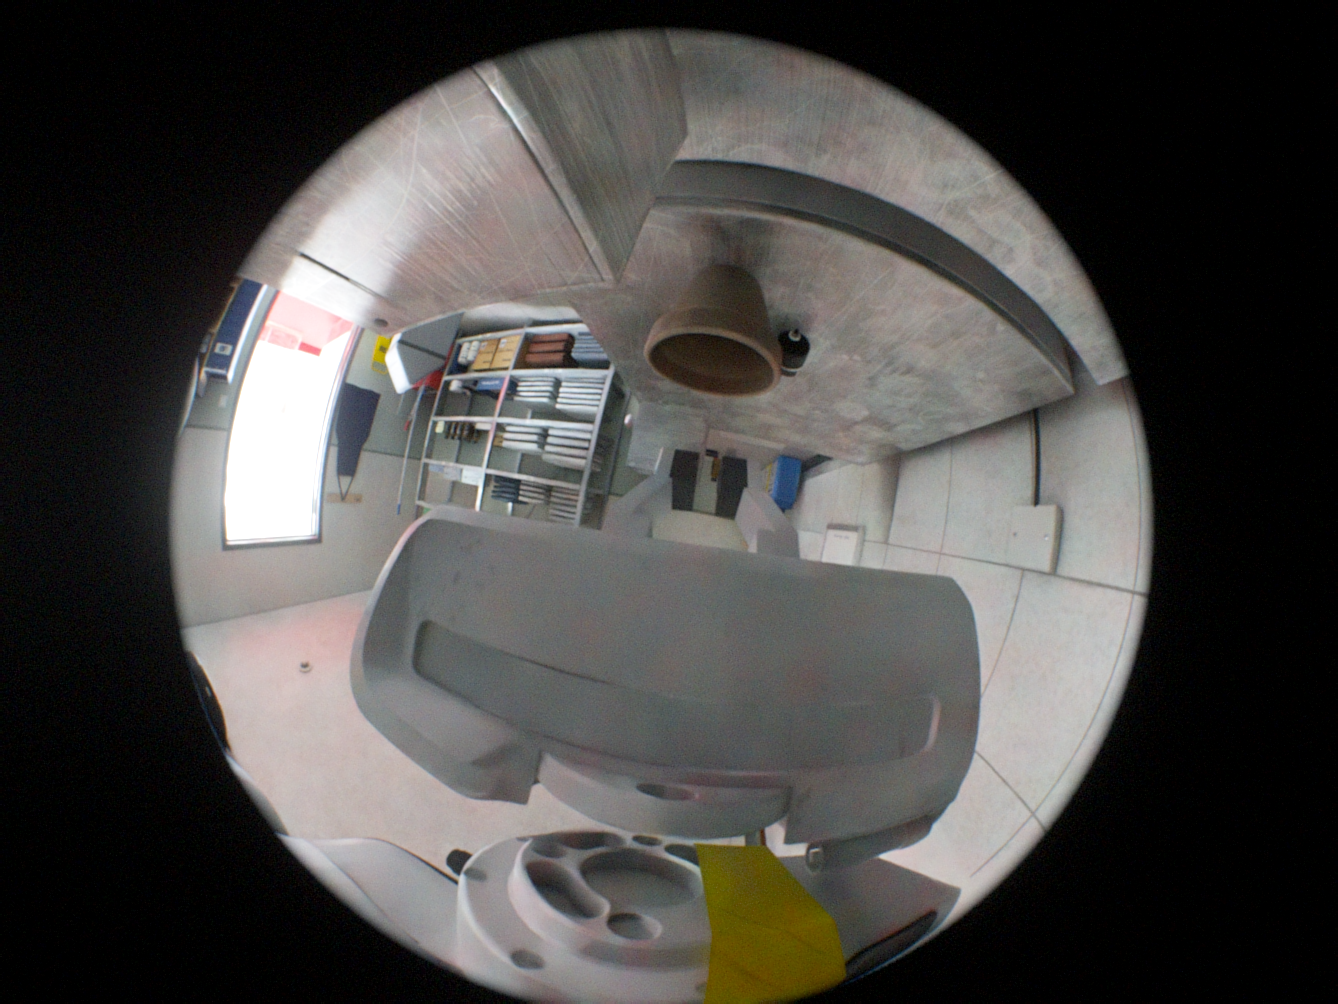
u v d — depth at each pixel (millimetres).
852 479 842
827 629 61
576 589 69
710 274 185
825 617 63
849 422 443
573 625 64
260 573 748
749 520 102
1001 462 241
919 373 228
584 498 1799
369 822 317
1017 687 139
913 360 213
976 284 91
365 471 1761
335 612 1358
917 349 194
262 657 492
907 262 108
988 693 185
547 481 1823
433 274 59
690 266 199
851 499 832
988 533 265
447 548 75
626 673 58
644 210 69
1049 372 83
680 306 189
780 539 85
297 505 1362
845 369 293
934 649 54
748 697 54
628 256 73
